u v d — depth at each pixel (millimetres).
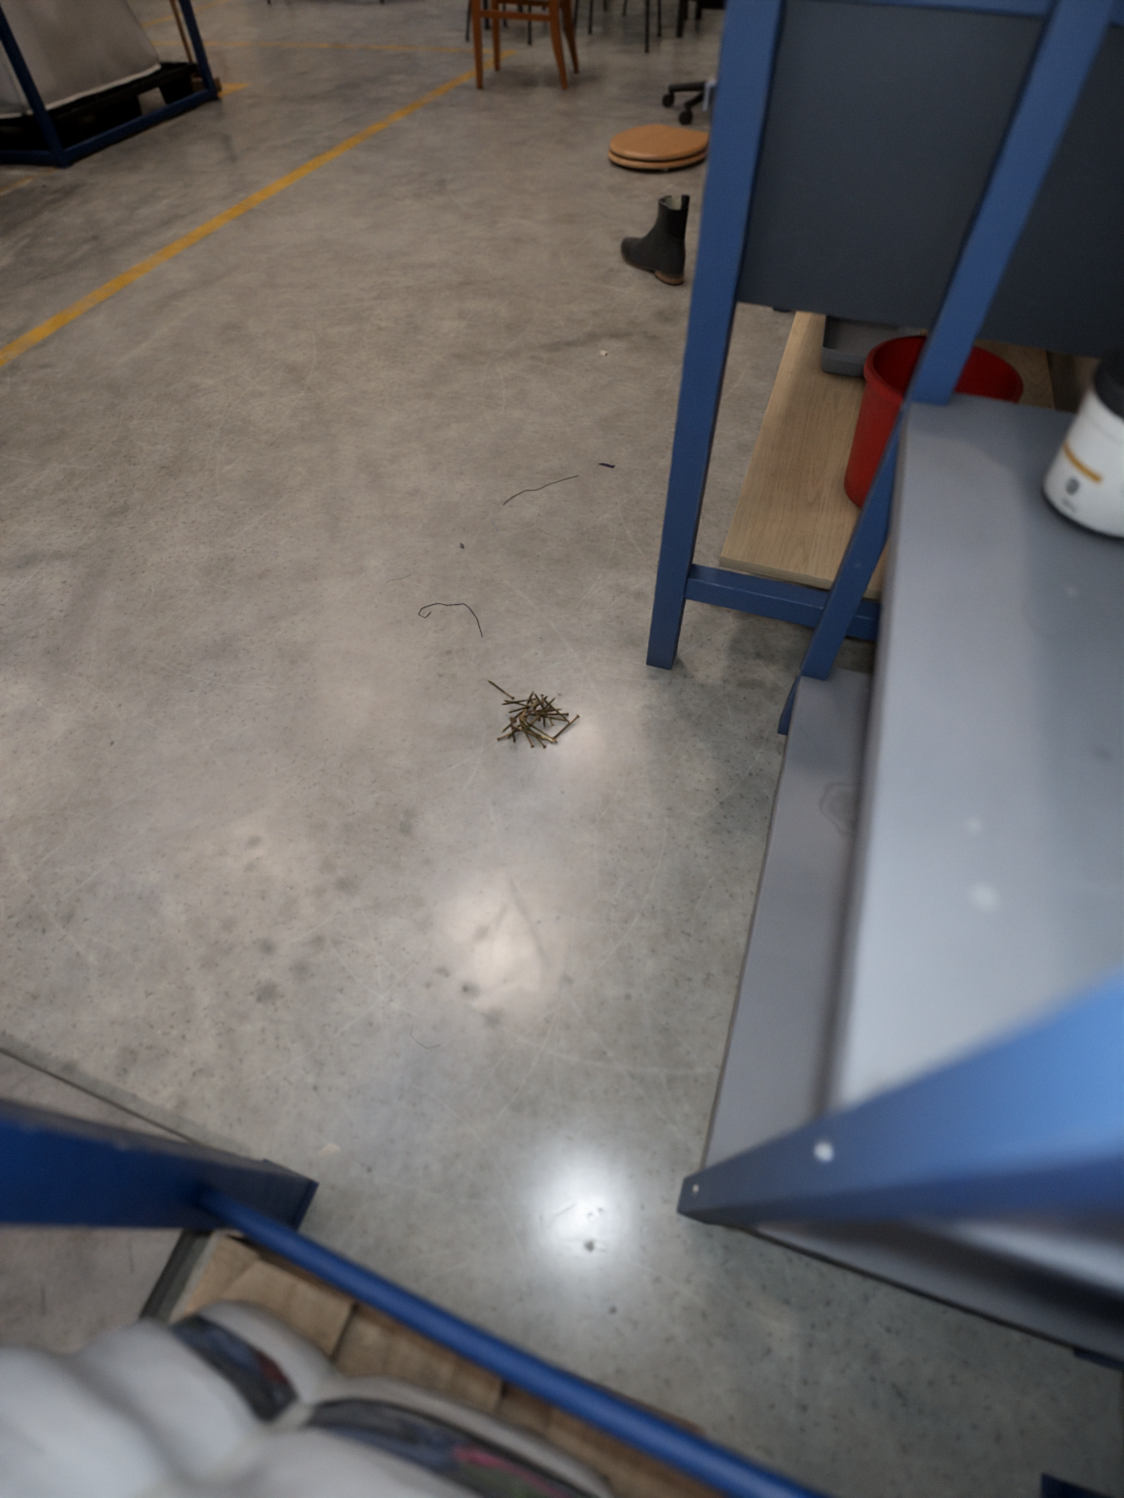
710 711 1121
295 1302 581
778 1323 678
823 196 644
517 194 2510
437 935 915
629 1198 743
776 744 1083
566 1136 778
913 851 384
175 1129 785
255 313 1977
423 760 1074
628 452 1539
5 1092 762
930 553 526
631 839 992
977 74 545
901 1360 658
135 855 987
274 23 4717
